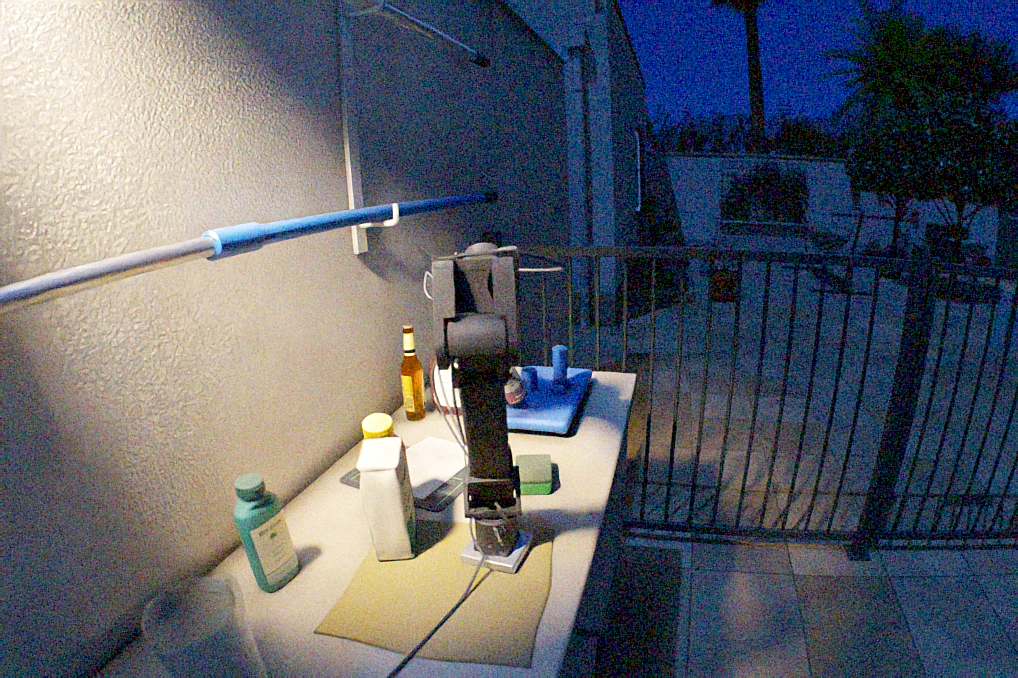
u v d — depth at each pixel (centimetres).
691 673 141.5
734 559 190.0
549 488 91.2
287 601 66.8
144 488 61.9
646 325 512.3
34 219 44.7
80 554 51.2
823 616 153.9
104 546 54.9
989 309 530.9
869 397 319.2
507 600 67.2
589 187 478.1
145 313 61.8
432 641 60.4
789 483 235.5
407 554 75.5
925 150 542.9
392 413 130.0
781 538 197.9
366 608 66.0
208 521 73.3
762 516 187.9
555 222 292.2
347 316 109.4
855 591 161.8
